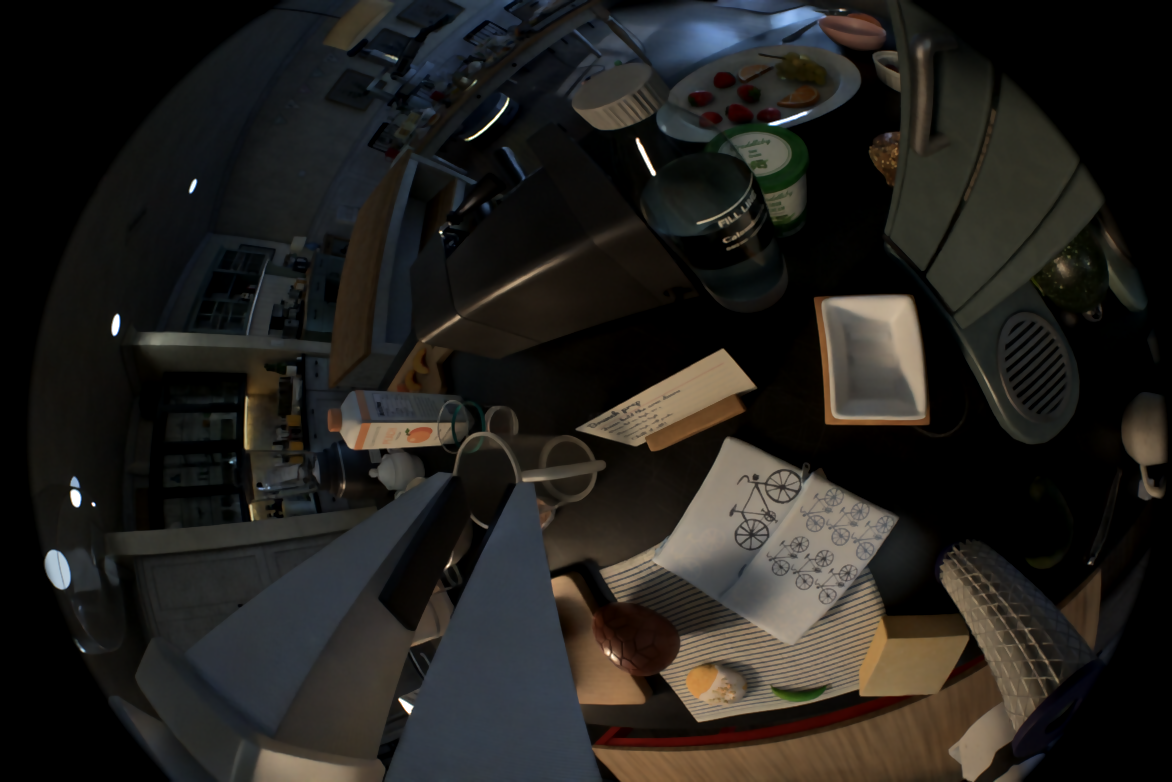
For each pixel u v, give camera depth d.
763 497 0.305
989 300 0.114
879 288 0.233
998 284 0.095
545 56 1.795
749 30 0.736
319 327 2.402
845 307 0.226
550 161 0.246
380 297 1.055
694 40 0.978
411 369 0.681
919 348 0.186
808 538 0.273
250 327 2.126
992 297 0.108
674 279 0.292
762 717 0.288
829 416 0.246
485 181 0.268
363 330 1.016
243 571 1.090
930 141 0.057
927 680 0.152
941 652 0.152
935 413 0.212
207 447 1.331
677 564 0.353
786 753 0.268
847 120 0.196
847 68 0.141
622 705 0.411
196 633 0.638
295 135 1.528
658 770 0.385
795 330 0.288
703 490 0.337
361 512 1.856
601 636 0.334
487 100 1.833
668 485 0.372
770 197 0.211
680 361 0.360
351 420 0.399
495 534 0.050
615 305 0.342
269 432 2.022
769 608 0.288
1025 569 0.128
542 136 0.254
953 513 0.197
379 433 0.441
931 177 0.088
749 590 0.302
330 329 2.495
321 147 1.914
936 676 0.147
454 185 1.310
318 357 2.158
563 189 0.237
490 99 1.806
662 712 0.371
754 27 0.702
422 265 0.363
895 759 0.161
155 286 0.899
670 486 0.371
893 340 0.217
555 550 0.471
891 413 0.206
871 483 0.251
